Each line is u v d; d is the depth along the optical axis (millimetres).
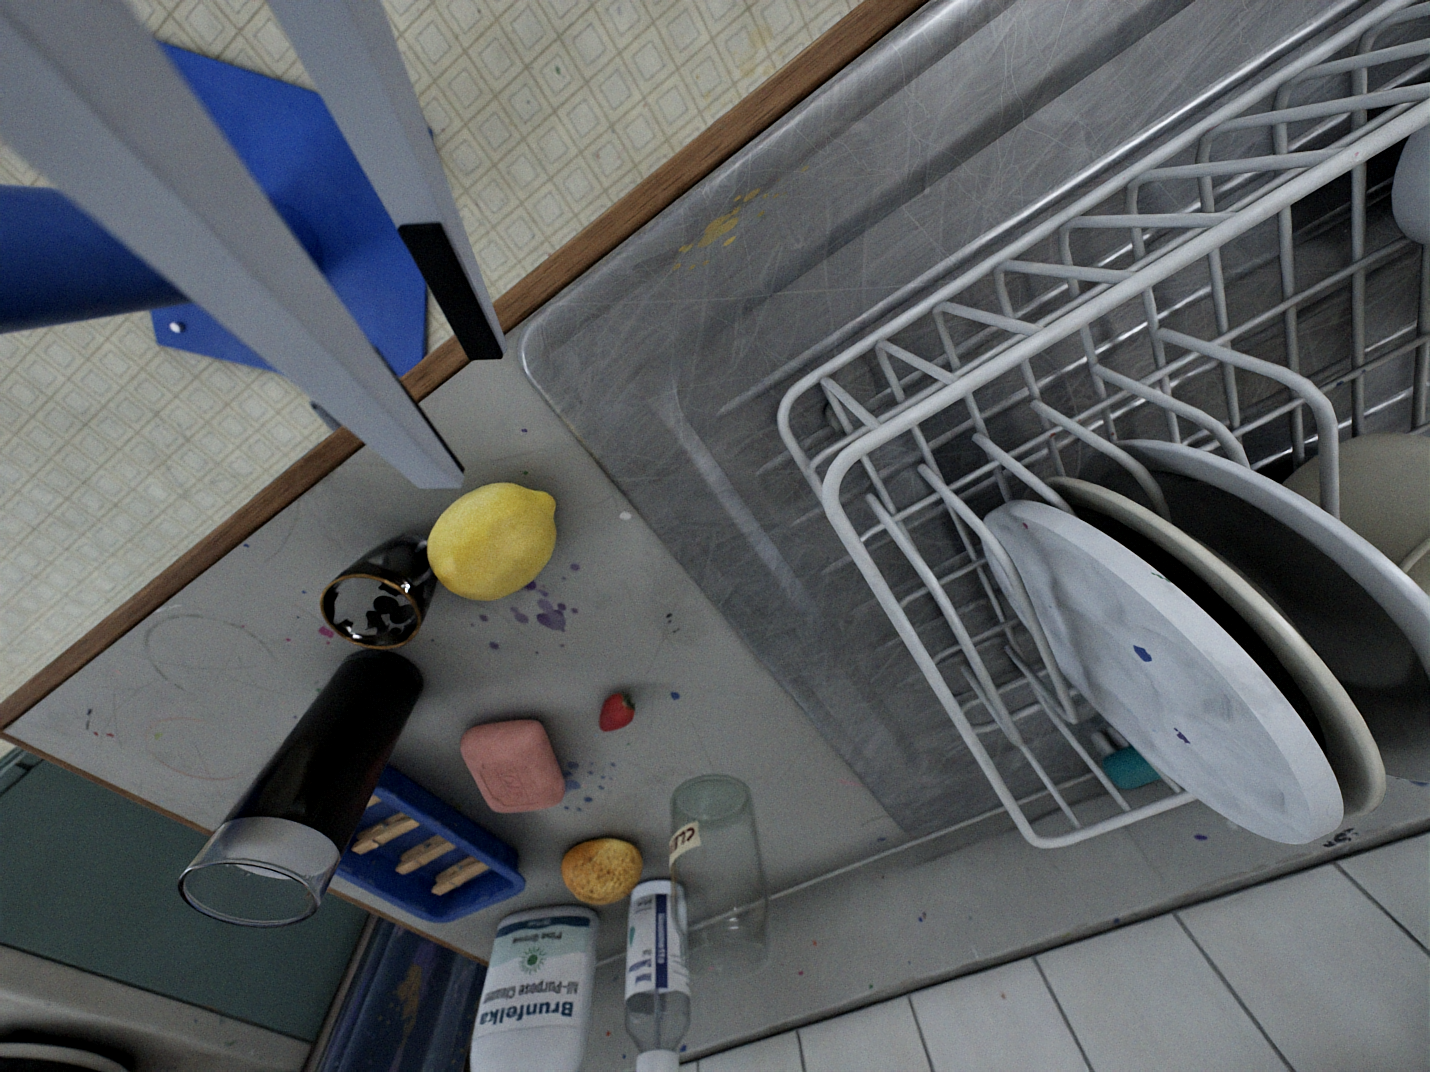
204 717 388
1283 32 226
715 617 366
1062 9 214
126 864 723
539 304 261
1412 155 227
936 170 242
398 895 471
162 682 369
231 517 310
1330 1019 331
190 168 52
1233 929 378
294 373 75
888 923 485
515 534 268
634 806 469
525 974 493
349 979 863
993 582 368
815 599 367
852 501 330
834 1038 459
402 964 718
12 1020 632
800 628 371
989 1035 408
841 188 241
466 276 110
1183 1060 350
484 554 263
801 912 533
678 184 239
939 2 212
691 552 333
